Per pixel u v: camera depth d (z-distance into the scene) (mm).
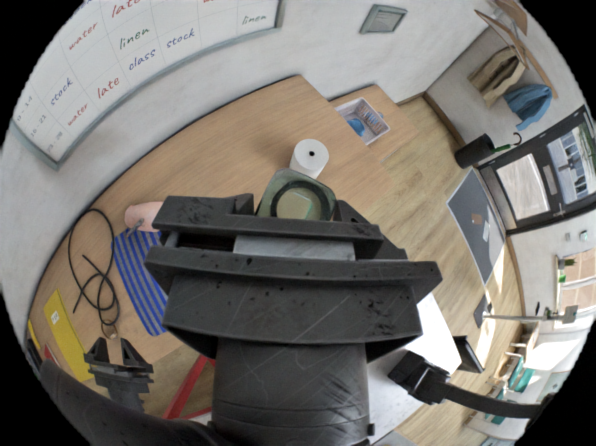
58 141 189
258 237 75
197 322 53
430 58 1062
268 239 75
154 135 465
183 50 293
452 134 1986
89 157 318
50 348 221
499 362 1633
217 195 504
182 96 423
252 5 275
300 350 53
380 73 972
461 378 1475
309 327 56
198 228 73
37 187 183
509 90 1003
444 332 514
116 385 141
